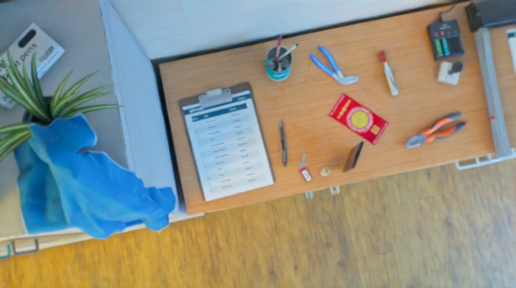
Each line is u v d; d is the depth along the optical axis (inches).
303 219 92.03
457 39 64.80
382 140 64.06
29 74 40.56
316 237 91.68
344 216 92.04
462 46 65.26
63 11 42.33
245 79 64.99
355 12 63.80
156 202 44.31
